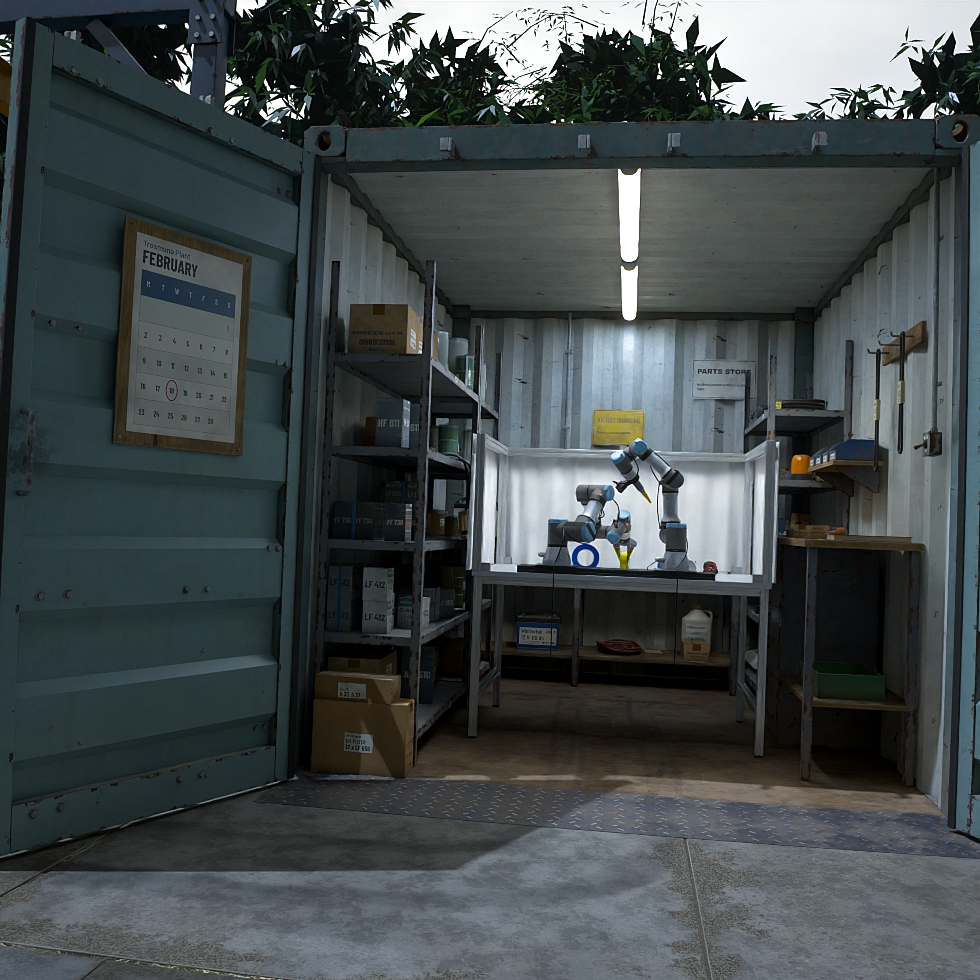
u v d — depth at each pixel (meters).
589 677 6.052
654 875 2.638
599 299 6.054
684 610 6.200
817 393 5.987
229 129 3.134
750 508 4.814
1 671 2.511
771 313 6.150
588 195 4.143
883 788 3.605
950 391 3.401
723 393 6.172
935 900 2.503
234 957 2.045
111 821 2.798
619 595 6.227
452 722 4.546
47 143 2.603
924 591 3.628
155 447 2.924
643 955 2.134
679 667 6.192
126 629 2.884
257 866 2.590
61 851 2.627
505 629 6.336
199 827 2.891
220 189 3.117
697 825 3.093
